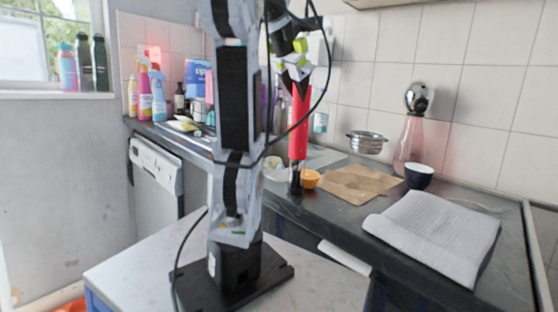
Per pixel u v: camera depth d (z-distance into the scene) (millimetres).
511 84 773
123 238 1687
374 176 890
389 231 512
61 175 1381
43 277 1404
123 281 437
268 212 760
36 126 1273
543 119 736
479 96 827
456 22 846
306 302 429
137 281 440
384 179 870
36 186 1314
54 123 1322
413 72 952
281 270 479
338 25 1140
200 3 315
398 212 600
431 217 593
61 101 1327
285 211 675
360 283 479
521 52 751
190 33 1787
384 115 1045
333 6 1154
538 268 456
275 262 498
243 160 413
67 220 1437
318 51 1084
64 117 1347
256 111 388
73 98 1357
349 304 431
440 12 873
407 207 627
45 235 1377
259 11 337
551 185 740
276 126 1330
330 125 1229
